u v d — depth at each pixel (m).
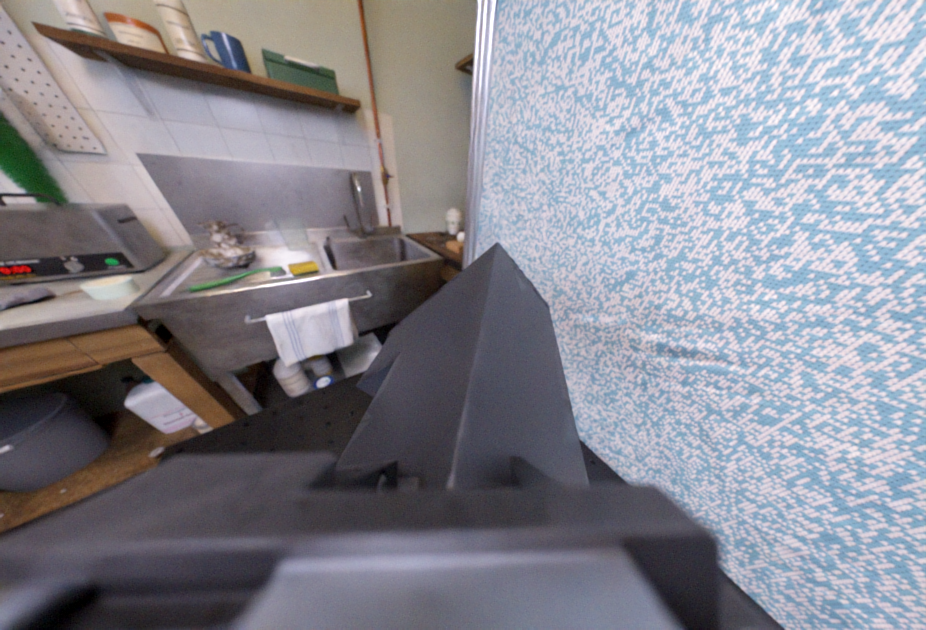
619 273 0.336
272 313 0.756
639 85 0.262
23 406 0.794
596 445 0.465
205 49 0.701
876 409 0.196
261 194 1.001
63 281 0.651
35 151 0.675
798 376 0.226
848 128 0.173
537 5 0.327
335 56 0.934
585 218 0.355
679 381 0.311
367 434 0.125
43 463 0.741
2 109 0.614
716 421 0.290
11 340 0.477
